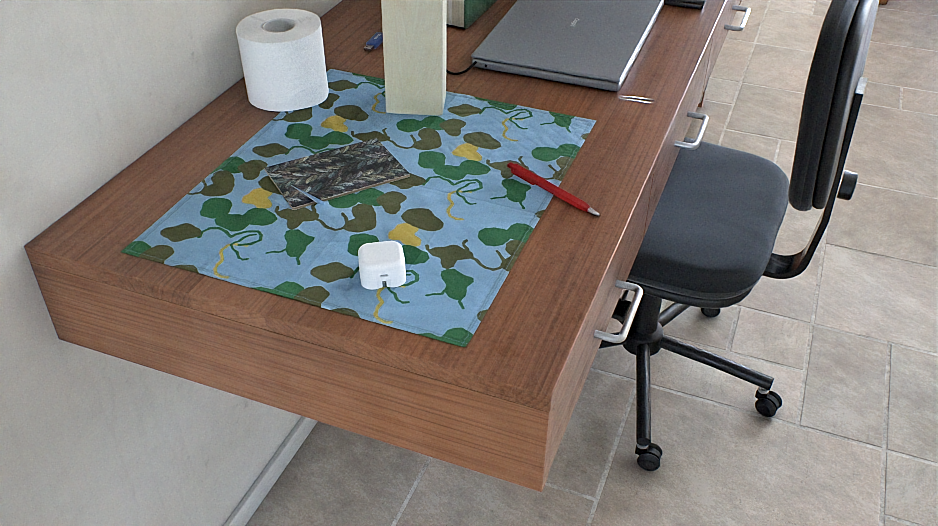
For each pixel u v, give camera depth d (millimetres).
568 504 1694
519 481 924
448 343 888
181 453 1412
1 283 990
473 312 922
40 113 985
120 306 1004
